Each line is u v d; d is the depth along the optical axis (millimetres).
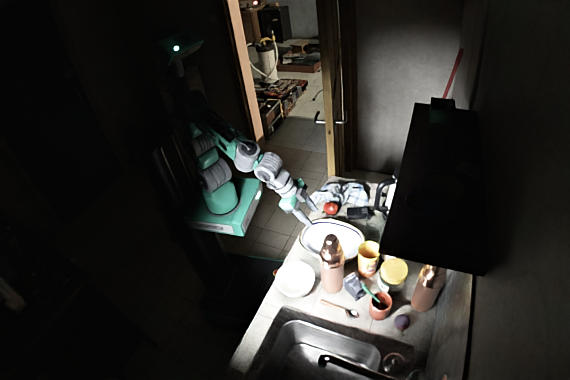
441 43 1927
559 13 309
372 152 2773
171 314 2007
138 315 2014
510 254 417
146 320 1980
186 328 1917
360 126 2656
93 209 3001
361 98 2482
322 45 1300
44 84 2369
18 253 1431
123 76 3231
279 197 2803
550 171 323
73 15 2485
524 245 368
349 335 935
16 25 1983
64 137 2676
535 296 293
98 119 2994
